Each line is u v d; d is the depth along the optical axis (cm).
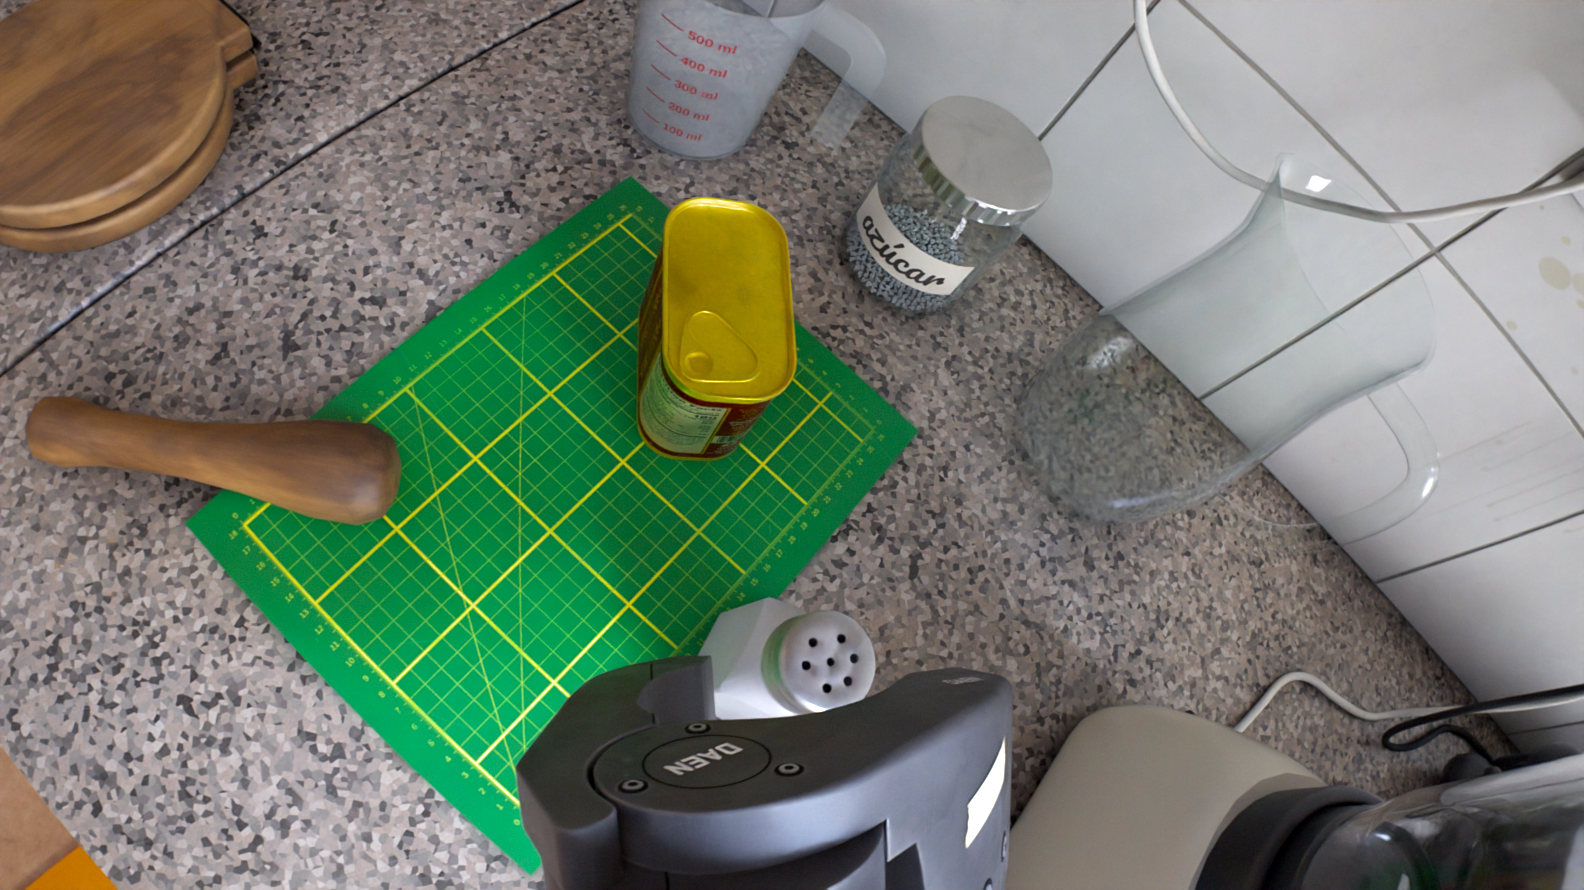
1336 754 49.0
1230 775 32.0
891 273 47.8
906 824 15.7
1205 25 39.7
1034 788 42.2
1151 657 47.4
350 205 43.1
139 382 36.1
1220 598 50.6
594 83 51.1
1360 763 49.3
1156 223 49.7
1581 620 44.7
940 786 16.5
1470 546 48.1
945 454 48.3
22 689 29.4
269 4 46.4
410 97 46.8
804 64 57.3
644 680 20.5
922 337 51.0
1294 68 38.1
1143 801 33.6
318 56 46.0
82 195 34.4
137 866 28.6
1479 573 48.7
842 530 44.6
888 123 57.4
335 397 38.8
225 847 30.2
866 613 43.2
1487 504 45.4
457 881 32.7
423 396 40.2
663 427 39.9
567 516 40.2
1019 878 35.3
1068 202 52.9
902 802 15.6
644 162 49.9
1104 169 49.6
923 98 54.5
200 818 30.3
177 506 34.7
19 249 36.1
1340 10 34.7
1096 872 32.2
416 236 43.6
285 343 39.2
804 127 54.8
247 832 30.7
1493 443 42.9
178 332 37.6
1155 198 48.6
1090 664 46.0
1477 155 34.4
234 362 38.0
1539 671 49.3
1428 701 53.4
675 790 14.4
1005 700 20.2
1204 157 44.8
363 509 34.3
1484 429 42.8
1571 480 40.4
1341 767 48.7
